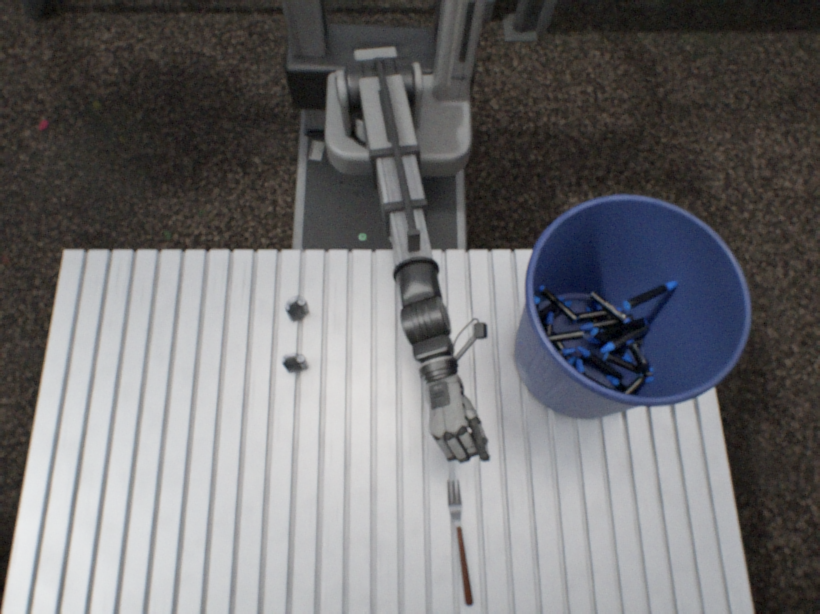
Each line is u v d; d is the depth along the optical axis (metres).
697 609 1.026
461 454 0.947
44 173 2.024
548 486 1.077
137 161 2.053
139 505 1.037
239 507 1.055
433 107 1.493
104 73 2.154
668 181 2.122
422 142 1.461
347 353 1.147
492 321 1.180
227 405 1.096
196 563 1.013
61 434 1.067
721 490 1.089
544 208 2.068
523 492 1.072
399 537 1.051
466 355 1.144
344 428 1.092
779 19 2.368
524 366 1.052
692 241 0.922
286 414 1.095
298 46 1.480
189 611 0.991
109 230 1.972
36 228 1.962
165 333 1.131
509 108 2.185
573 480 1.082
